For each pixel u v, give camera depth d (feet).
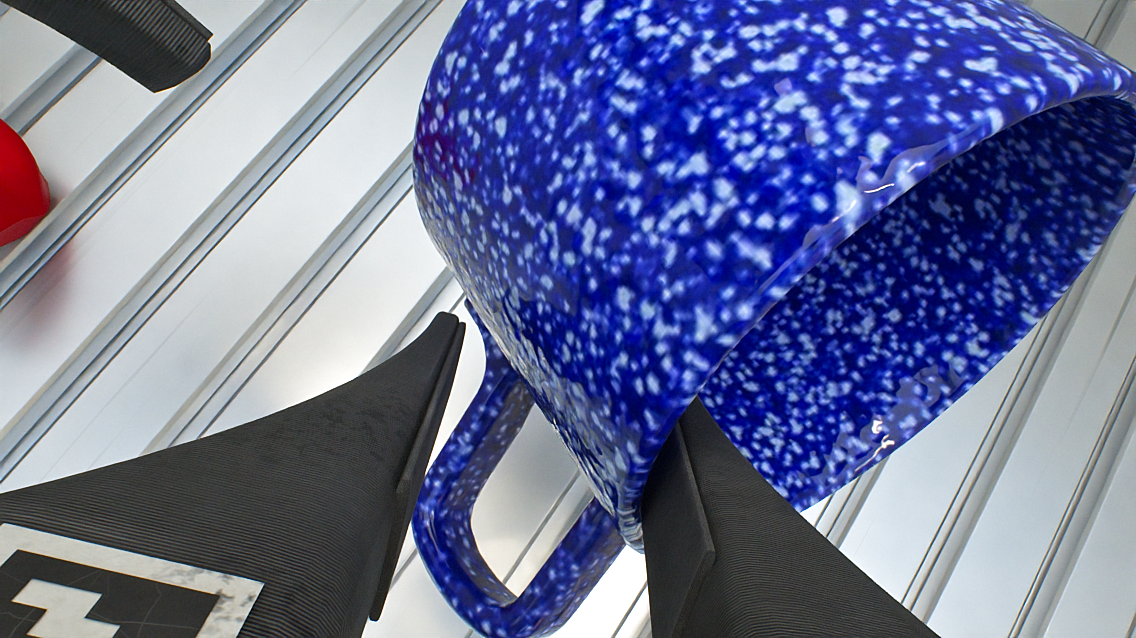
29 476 0.810
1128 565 0.949
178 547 0.200
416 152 0.425
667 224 0.303
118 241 0.884
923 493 0.937
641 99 0.319
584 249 0.329
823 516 0.954
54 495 0.205
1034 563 0.934
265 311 0.888
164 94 0.935
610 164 0.322
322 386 0.874
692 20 0.321
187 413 0.861
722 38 0.313
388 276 0.916
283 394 0.866
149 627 0.175
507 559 0.855
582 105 0.335
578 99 0.336
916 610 0.926
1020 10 0.323
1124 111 0.344
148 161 0.912
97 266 0.874
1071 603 0.928
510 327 0.388
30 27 0.934
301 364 0.877
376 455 0.266
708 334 0.286
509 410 0.492
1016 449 0.968
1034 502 0.953
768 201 0.282
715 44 0.313
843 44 0.298
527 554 0.897
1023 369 1.041
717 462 0.327
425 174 0.423
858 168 0.273
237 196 0.941
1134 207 1.084
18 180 0.816
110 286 0.870
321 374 0.877
